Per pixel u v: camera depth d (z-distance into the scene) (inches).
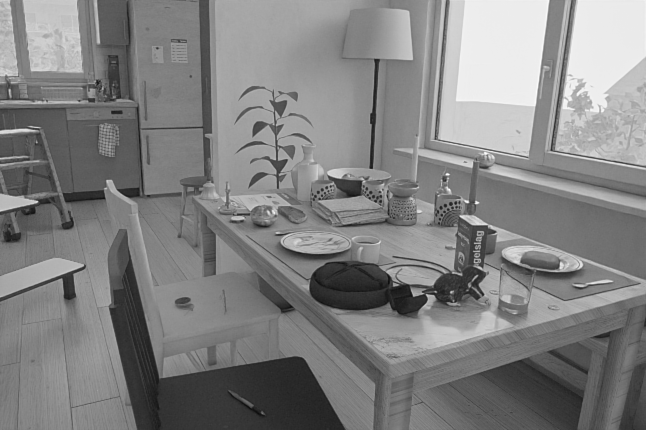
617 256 76.82
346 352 45.97
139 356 45.17
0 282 101.64
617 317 52.00
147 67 190.65
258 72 109.18
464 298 47.07
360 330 41.77
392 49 103.01
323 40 114.06
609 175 77.64
